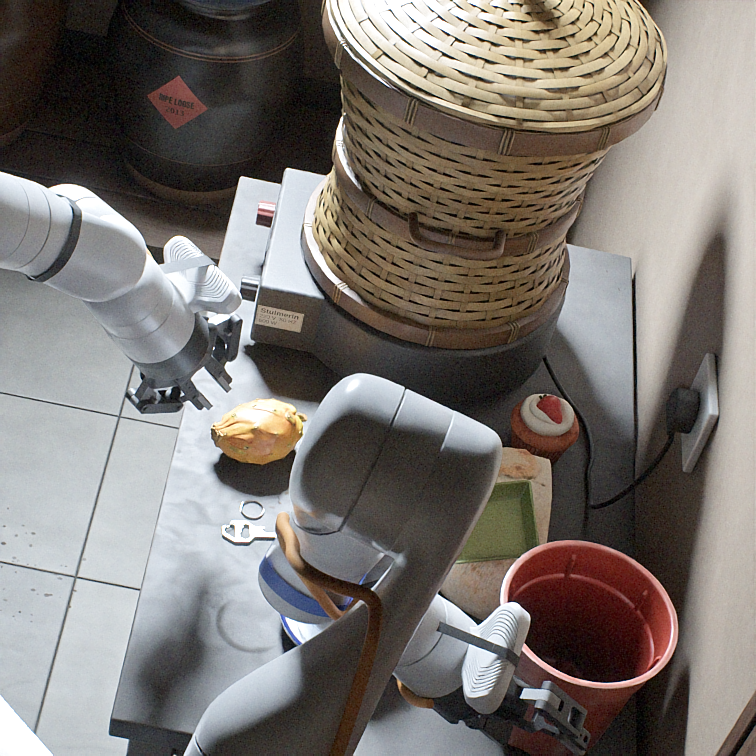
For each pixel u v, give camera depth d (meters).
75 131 2.828
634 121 1.659
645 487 1.884
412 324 1.814
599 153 1.709
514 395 1.953
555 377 1.958
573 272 2.122
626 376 2.011
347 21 1.648
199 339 1.548
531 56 1.621
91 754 2.117
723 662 1.464
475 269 1.780
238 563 1.714
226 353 1.645
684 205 1.970
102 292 1.364
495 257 1.702
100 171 2.770
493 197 1.699
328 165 2.891
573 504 1.855
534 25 1.638
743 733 1.368
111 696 2.181
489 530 1.688
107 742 2.133
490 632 1.364
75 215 1.314
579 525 1.836
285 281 1.862
